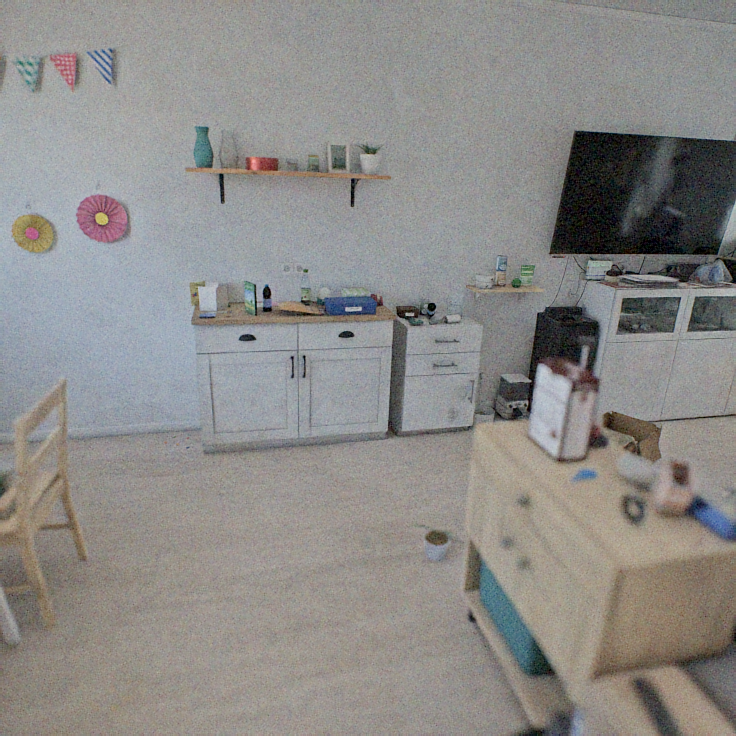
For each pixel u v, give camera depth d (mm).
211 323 3082
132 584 2318
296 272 3542
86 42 2889
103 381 3486
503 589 1905
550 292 4052
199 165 3076
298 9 3072
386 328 3373
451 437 3766
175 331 3491
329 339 3308
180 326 3488
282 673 1928
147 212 3226
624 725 1195
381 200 3532
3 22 2780
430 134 3470
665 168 3736
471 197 3669
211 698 1826
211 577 2375
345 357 3371
